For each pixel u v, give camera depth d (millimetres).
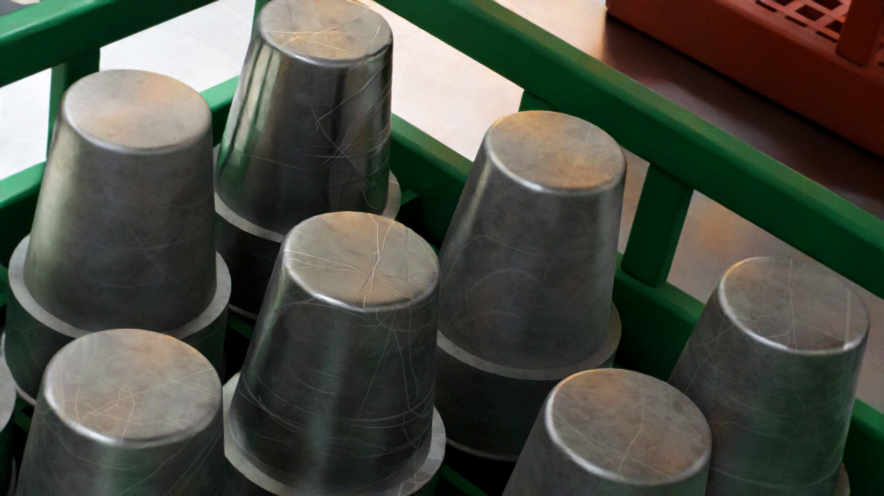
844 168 861
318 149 661
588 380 541
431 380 586
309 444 575
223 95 766
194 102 614
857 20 852
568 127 637
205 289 635
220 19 873
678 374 601
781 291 587
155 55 843
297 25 659
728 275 589
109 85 614
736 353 576
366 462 579
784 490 593
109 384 510
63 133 600
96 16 679
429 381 583
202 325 634
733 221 816
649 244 706
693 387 591
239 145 672
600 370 546
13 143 779
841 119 874
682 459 523
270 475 585
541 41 703
